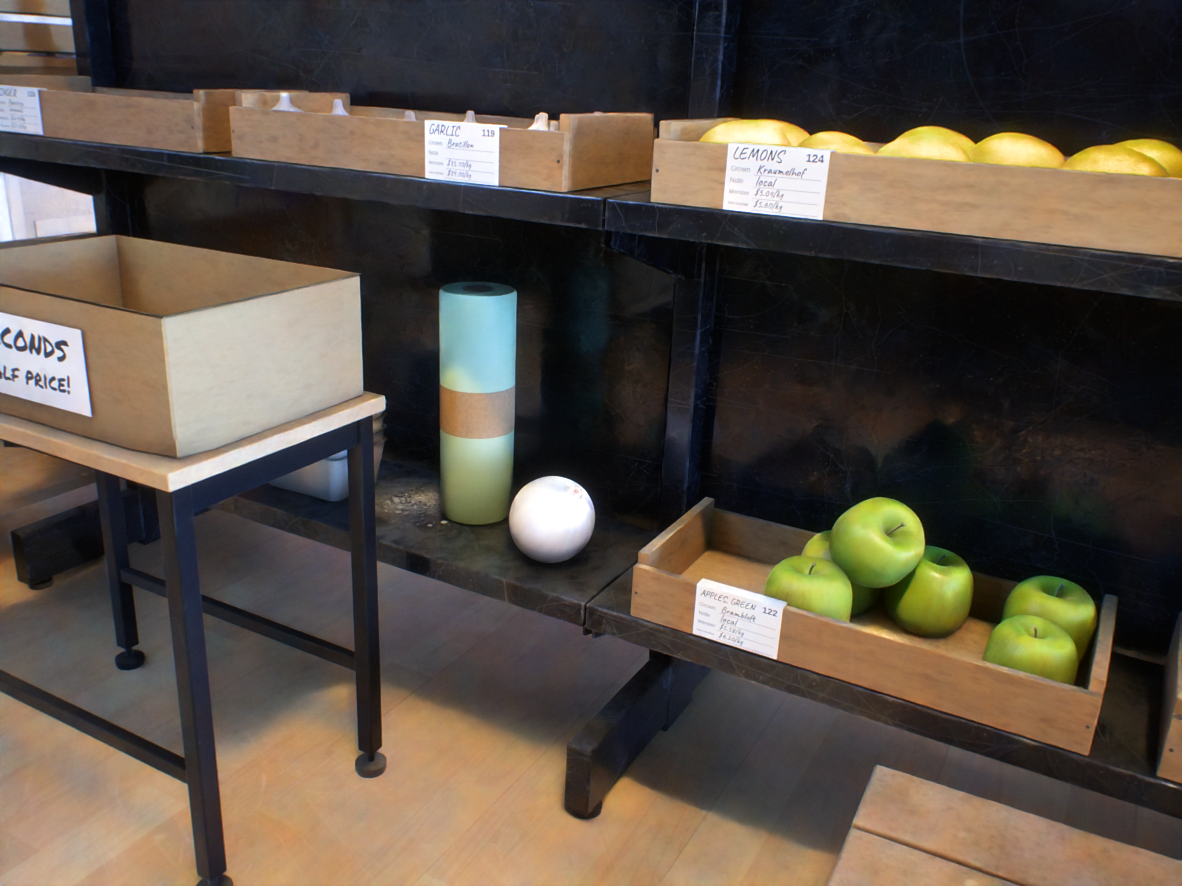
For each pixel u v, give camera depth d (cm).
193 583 81.9
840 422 101.8
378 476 123.0
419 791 107.6
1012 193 68.8
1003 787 112.5
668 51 99.9
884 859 71.4
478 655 133.0
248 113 99.7
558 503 98.6
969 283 92.3
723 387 107.0
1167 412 87.4
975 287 92.2
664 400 110.8
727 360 105.9
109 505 119.2
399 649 133.6
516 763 112.7
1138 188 65.3
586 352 113.9
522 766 112.2
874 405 99.7
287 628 111.3
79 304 78.5
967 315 93.2
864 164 72.8
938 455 98.0
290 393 87.5
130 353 77.2
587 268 110.9
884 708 83.6
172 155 105.6
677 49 99.4
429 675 128.2
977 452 96.1
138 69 135.3
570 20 103.9
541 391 118.3
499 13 107.5
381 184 93.6
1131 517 91.2
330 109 111.2
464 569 101.9
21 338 82.4
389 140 92.3
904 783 79.3
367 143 93.6
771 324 102.5
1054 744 77.9
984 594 94.1
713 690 127.8
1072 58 83.6
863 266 96.5
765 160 76.0
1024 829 75.0
